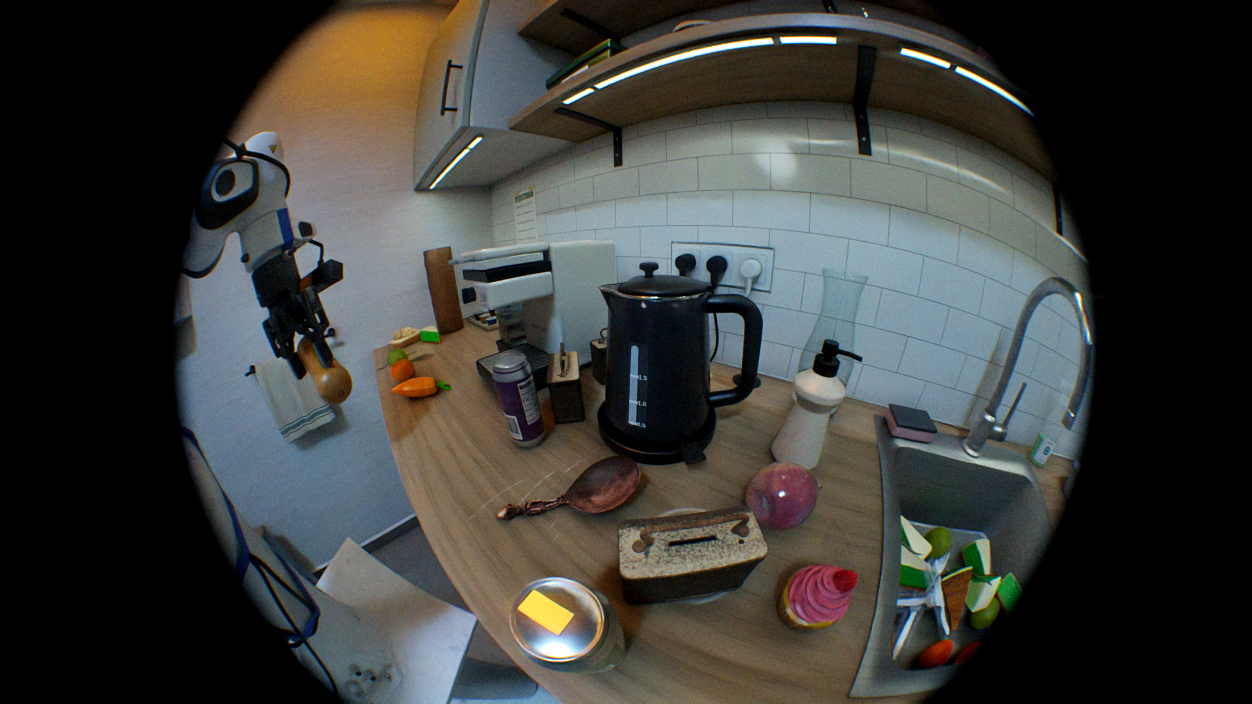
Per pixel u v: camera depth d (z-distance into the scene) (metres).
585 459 0.341
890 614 0.087
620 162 0.565
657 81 0.313
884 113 0.214
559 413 0.401
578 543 0.227
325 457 0.548
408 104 0.517
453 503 0.252
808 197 0.374
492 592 0.163
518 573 0.187
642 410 0.317
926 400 0.325
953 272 0.239
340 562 0.181
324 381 0.195
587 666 0.062
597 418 0.426
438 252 0.736
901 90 0.138
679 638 0.134
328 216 0.457
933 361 0.304
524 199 0.826
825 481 0.270
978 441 0.190
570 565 0.203
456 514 0.238
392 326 0.775
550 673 0.099
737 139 0.403
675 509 0.266
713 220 0.499
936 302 0.278
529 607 0.081
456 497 0.261
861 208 0.322
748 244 0.475
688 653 0.120
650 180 0.545
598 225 0.677
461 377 0.549
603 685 0.094
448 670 0.113
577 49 0.445
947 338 0.276
